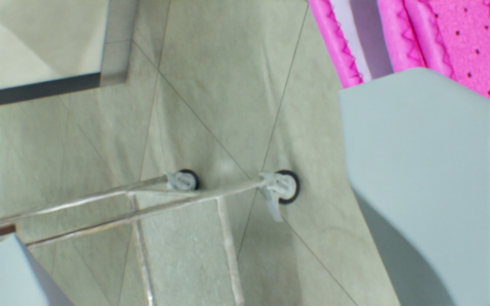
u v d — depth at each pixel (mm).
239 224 2624
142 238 2641
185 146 2807
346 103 120
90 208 3589
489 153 98
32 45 2772
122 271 3442
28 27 2721
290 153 2330
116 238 3426
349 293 2237
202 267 2356
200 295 2399
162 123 2908
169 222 2467
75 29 2826
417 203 95
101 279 3645
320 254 2308
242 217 2601
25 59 2791
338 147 2155
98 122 3346
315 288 2359
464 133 103
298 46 2207
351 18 357
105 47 2928
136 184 2654
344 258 2225
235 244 2667
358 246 2167
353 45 352
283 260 2463
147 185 2674
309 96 2211
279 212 2273
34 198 4153
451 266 85
